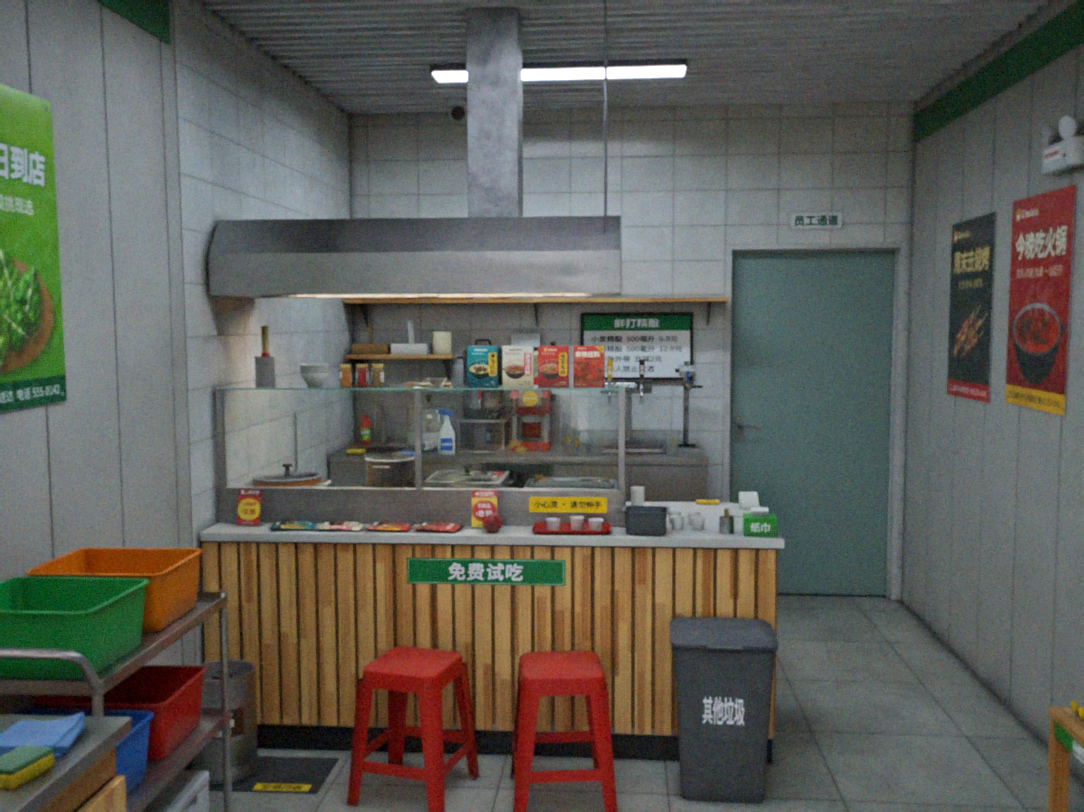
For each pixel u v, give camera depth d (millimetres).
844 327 6076
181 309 3810
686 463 5521
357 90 5464
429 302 5938
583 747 3937
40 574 2649
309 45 4565
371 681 3535
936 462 5442
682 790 3597
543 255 3905
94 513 3192
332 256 3970
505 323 6155
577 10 4070
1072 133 3711
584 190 6050
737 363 6144
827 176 5934
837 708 4431
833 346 6091
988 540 4675
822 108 5904
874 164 5908
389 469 4219
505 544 3852
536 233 3960
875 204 5926
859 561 6189
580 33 4371
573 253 3896
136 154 3461
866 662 5019
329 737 4014
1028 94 4244
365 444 6145
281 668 3994
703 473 5529
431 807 3468
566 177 6051
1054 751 2766
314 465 5454
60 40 3001
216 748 3702
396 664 3594
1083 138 3698
